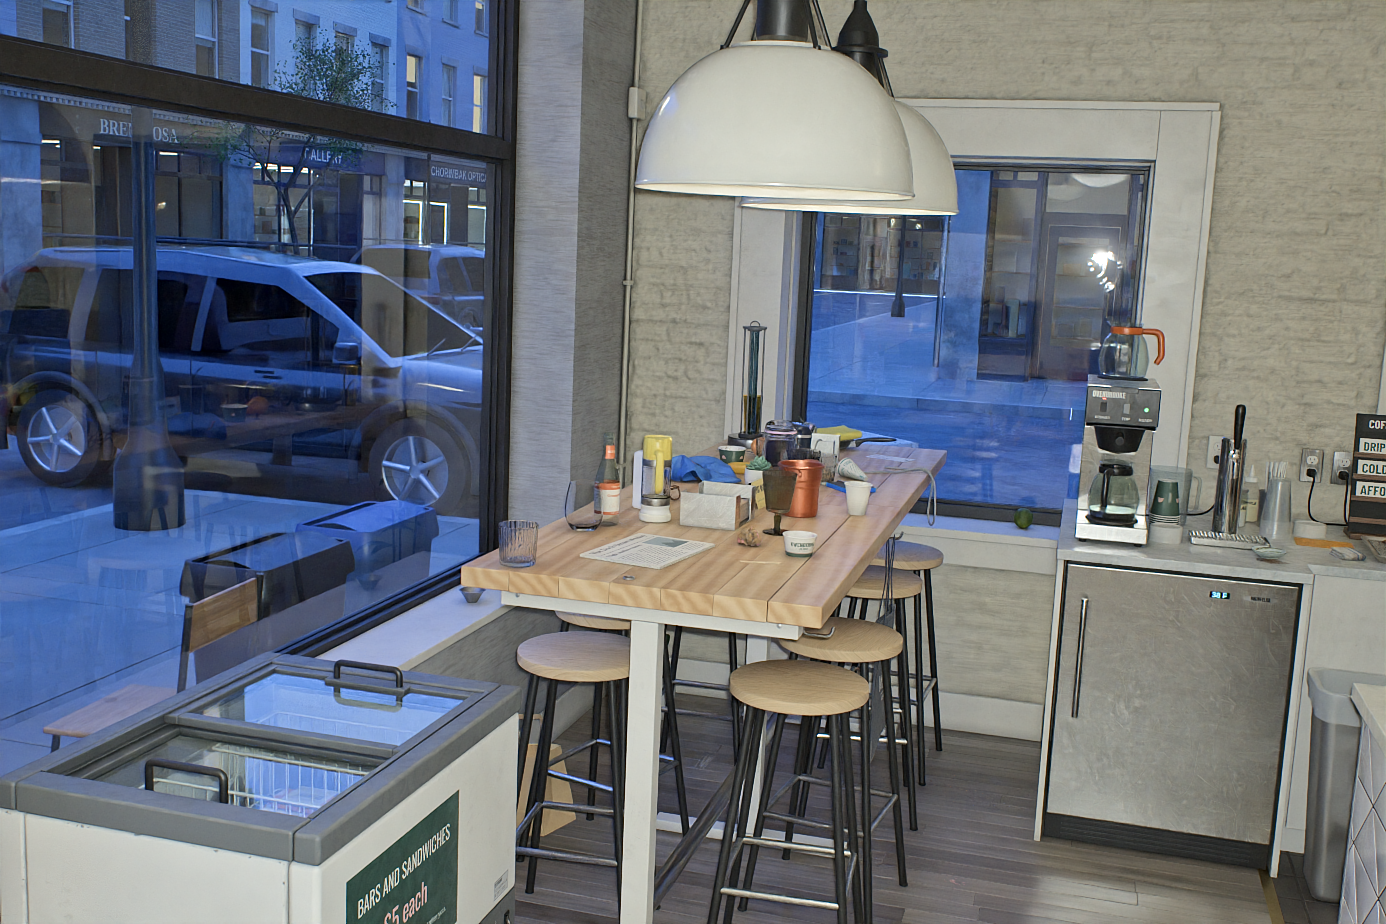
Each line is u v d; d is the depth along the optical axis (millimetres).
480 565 2930
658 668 2925
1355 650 4002
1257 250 4649
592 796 4181
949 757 4868
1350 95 4508
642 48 5148
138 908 2164
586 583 2845
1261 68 4579
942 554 4678
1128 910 3776
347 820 2127
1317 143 4555
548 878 3817
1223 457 4293
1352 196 4553
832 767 3141
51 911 2214
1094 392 4081
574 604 2941
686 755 4778
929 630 4824
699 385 5270
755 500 3562
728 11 5039
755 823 4058
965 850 4112
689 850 3359
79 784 2200
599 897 3719
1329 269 4596
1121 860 4090
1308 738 4072
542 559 3009
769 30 2706
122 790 2184
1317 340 4645
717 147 2543
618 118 4989
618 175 5040
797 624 2730
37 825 2198
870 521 3591
